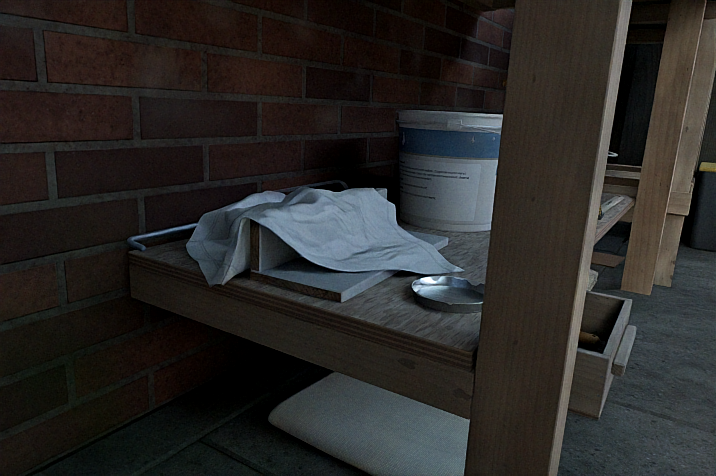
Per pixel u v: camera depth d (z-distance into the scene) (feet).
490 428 1.469
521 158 1.291
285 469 2.152
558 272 1.292
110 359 2.275
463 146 2.747
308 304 1.753
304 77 3.014
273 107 2.846
